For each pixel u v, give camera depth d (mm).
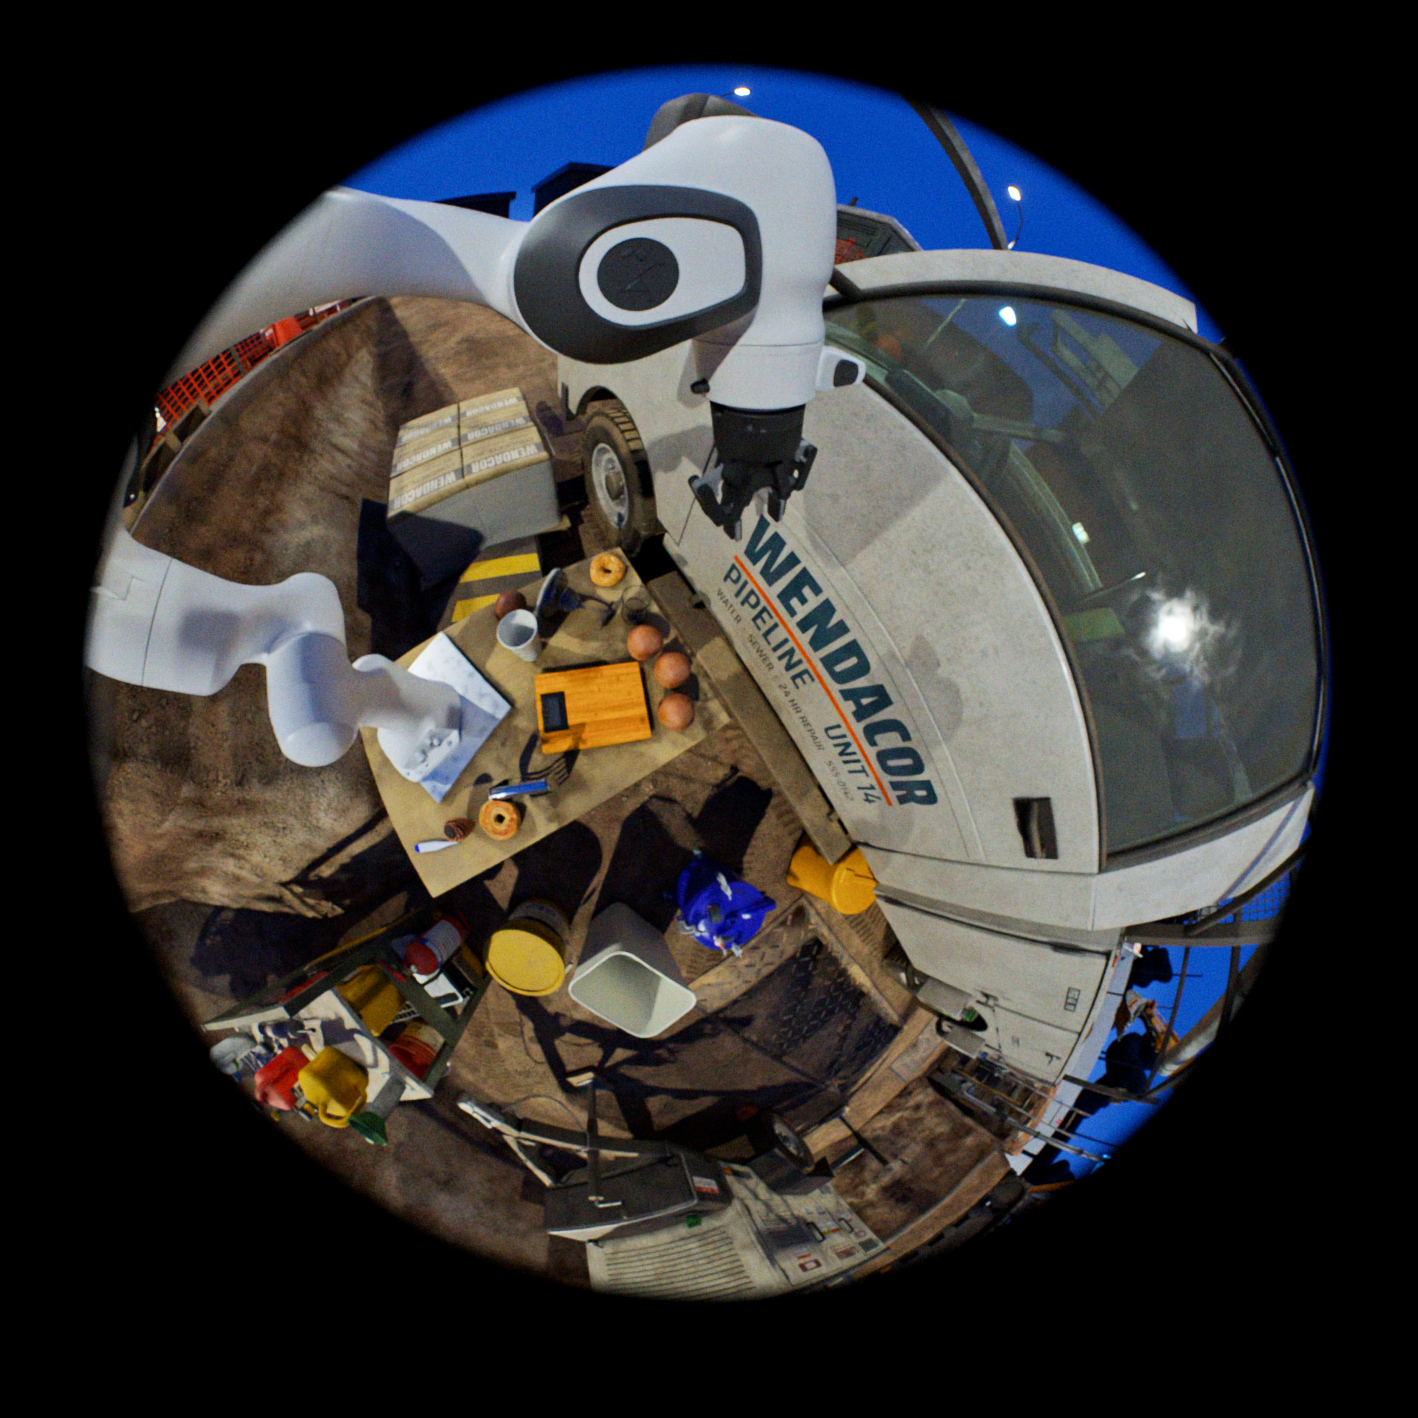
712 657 1144
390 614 948
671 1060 837
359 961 256
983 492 259
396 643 931
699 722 646
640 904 1145
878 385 275
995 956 436
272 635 101
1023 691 320
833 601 600
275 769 272
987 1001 447
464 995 561
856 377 136
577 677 576
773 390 128
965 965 566
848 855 1088
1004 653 331
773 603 763
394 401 1086
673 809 1325
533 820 491
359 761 587
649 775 1338
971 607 354
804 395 134
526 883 1021
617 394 755
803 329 88
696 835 1318
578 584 649
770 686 990
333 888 481
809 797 1102
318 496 535
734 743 1499
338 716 160
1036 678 293
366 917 617
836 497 458
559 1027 776
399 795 400
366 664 254
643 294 52
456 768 452
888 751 655
